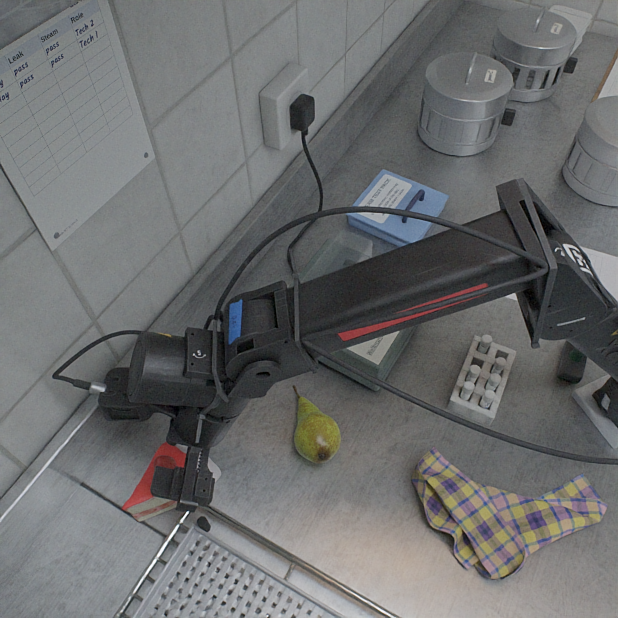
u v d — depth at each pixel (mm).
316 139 937
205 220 745
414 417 737
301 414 707
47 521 652
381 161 1040
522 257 402
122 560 637
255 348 441
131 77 533
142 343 485
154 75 557
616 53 1246
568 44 1056
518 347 800
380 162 1038
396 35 1123
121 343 684
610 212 959
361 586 620
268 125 774
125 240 615
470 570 629
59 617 603
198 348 486
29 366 559
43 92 446
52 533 654
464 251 420
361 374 411
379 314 432
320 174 986
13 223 475
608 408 711
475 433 724
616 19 1282
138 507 623
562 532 637
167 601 579
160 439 721
